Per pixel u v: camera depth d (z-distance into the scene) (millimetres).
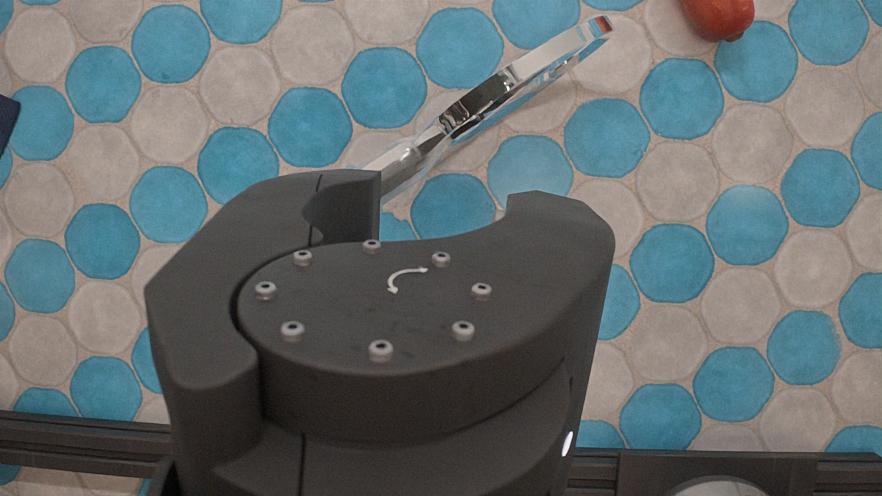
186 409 80
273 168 446
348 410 87
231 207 133
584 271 118
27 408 469
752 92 428
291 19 437
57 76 447
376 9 434
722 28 391
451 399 90
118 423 459
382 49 436
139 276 457
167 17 440
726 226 436
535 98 434
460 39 433
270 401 92
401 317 98
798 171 431
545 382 107
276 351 87
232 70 441
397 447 90
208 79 442
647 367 447
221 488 84
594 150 436
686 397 447
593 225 144
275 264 111
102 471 439
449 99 437
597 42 385
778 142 430
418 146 341
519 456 91
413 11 433
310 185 153
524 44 432
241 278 106
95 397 466
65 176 453
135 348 461
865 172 429
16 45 446
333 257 115
